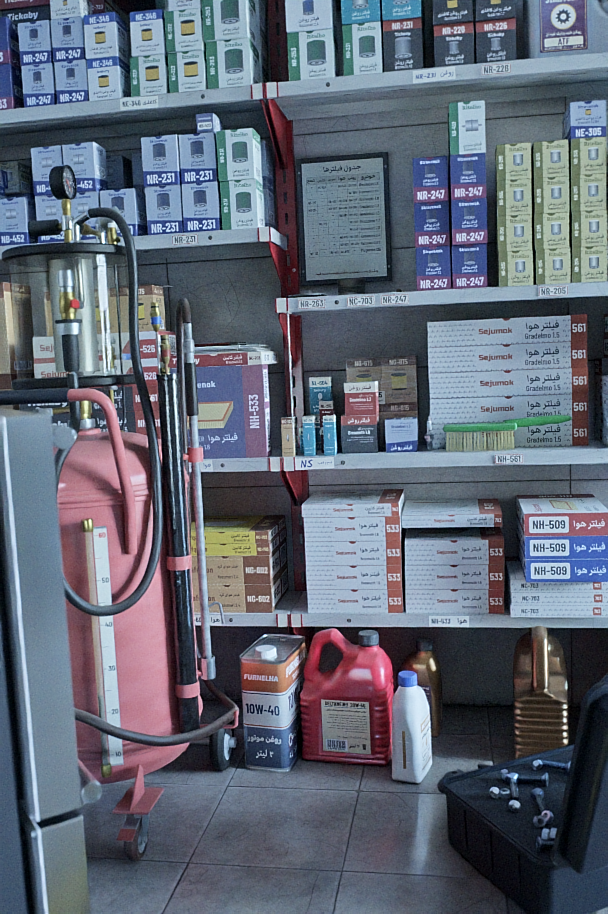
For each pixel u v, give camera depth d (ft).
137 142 7.390
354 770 6.425
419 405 7.273
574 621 6.525
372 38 6.286
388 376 6.989
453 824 5.263
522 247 6.283
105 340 6.870
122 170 7.166
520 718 6.347
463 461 6.518
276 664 6.343
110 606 5.221
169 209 6.668
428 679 6.849
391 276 7.141
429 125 6.998
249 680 6.422
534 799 5.078
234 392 6.751
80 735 5.391
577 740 4.073
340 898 4.904
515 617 6.592
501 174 6.246
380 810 5.843
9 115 6.760
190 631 5.577
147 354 6.828
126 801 5.425
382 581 6.749
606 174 6.242
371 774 6.353
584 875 4.558
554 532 6.323
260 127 7.212
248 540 6.896
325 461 6.682
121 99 6.605
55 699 2.627
